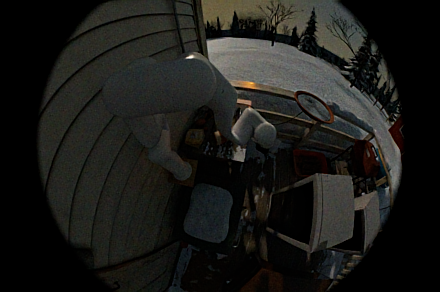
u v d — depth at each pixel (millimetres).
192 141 670
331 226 260
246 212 1074
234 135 321
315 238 258
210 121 844
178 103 138
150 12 161
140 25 175
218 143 662
